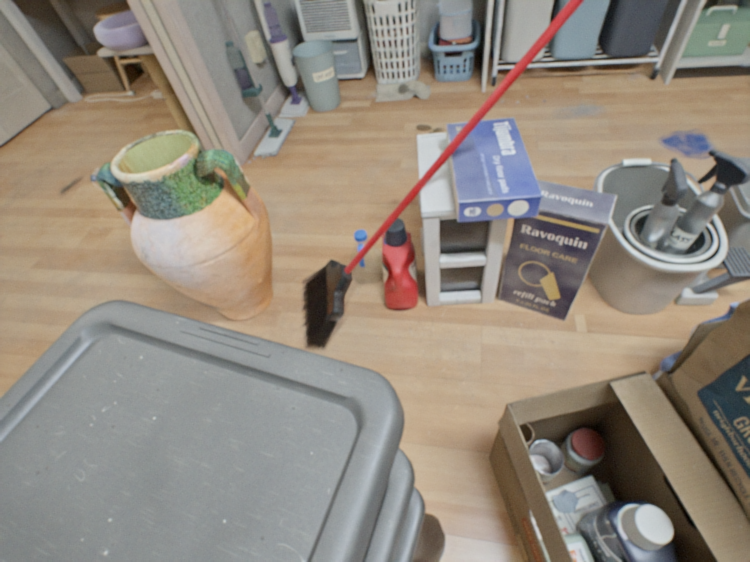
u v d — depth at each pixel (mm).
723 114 1797
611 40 1994
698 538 681
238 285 1155
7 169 2234
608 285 1197
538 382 1109
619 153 1706
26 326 1463
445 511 938
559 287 1121
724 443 597
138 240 1031
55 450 277
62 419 291
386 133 2020
